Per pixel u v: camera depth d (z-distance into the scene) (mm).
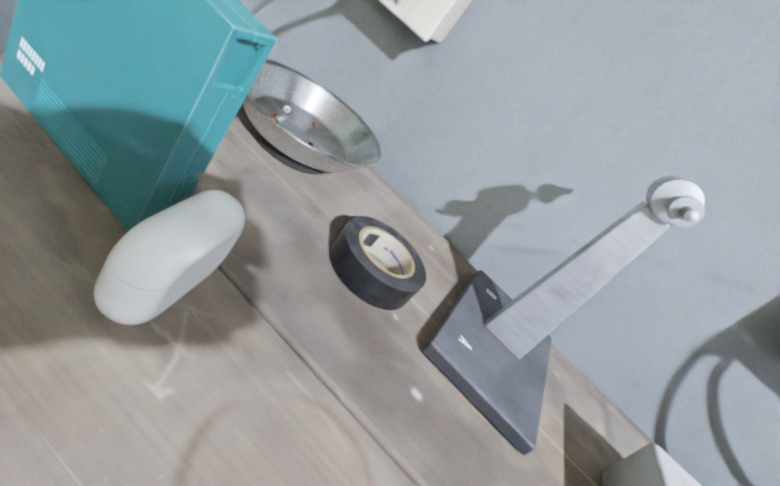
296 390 180
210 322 177
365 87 396
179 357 159
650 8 302
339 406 187
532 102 344
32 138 188
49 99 188
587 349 371
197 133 165
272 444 157
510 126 355
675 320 339
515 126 353
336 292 241
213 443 145
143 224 138
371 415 195
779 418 327
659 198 231
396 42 376
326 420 178
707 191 312
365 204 338
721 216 312
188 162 174
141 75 161
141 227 137
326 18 396
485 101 358
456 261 367
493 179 370
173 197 184
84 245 167
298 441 164
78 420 127
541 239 365
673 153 315
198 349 166
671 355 346
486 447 227
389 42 378
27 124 191
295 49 415
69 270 156
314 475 159
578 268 260
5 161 172
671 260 331
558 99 337
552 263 366
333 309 229
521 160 358
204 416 149
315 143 327
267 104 323
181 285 154
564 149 343
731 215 310
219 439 147
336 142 352
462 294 308
